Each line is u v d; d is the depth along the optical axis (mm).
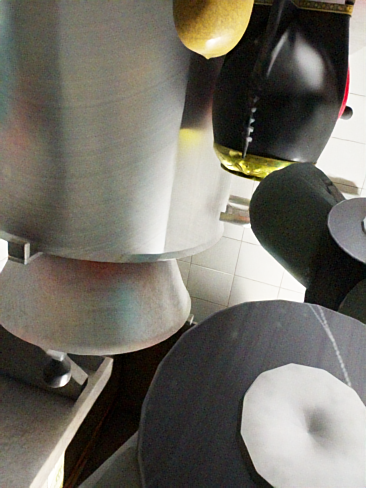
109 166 300
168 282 439
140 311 404
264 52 237
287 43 245
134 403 2086
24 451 522
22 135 296
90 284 385
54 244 319
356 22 321
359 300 52
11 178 310
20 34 274
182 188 332
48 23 267
